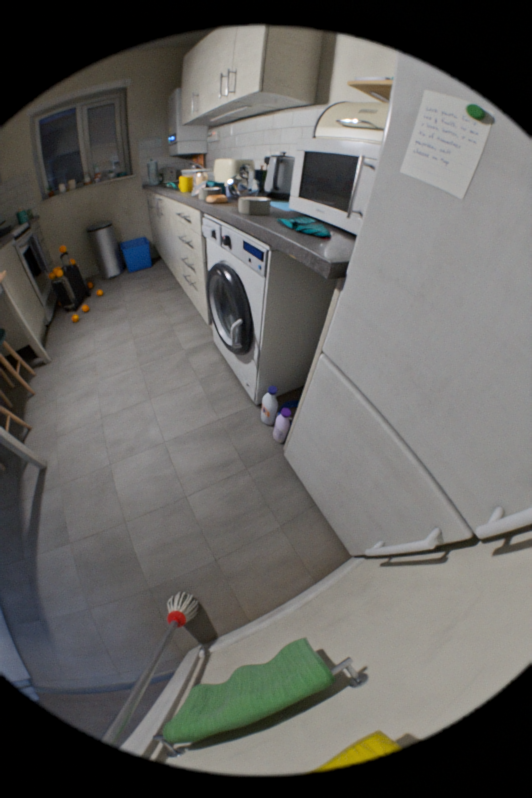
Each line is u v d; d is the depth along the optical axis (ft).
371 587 1.656
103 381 4.380
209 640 2.088
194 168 4.425
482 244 0.608
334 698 0.570
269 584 2.594
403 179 0.734
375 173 0.829
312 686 0.605
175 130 4.284
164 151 5.339
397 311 1.139
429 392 1.140
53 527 2.633
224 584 2.559
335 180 1.632
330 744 0.272
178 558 2.703
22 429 3.515
